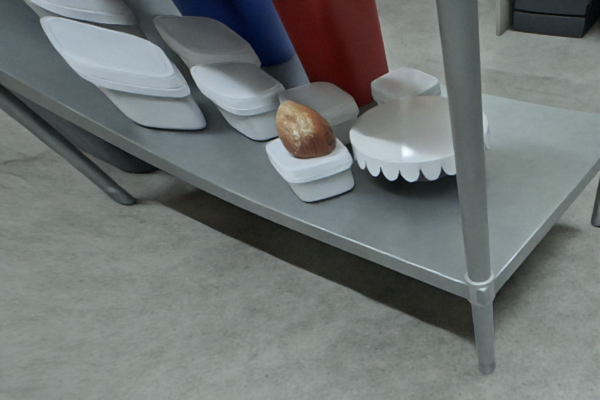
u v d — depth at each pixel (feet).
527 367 2.882
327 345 3.115
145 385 2.959
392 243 2.436
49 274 3.634
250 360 3.061
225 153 3.124
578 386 2.757
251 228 4.107
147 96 3.117
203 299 3.495
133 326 3.312
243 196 2.809
